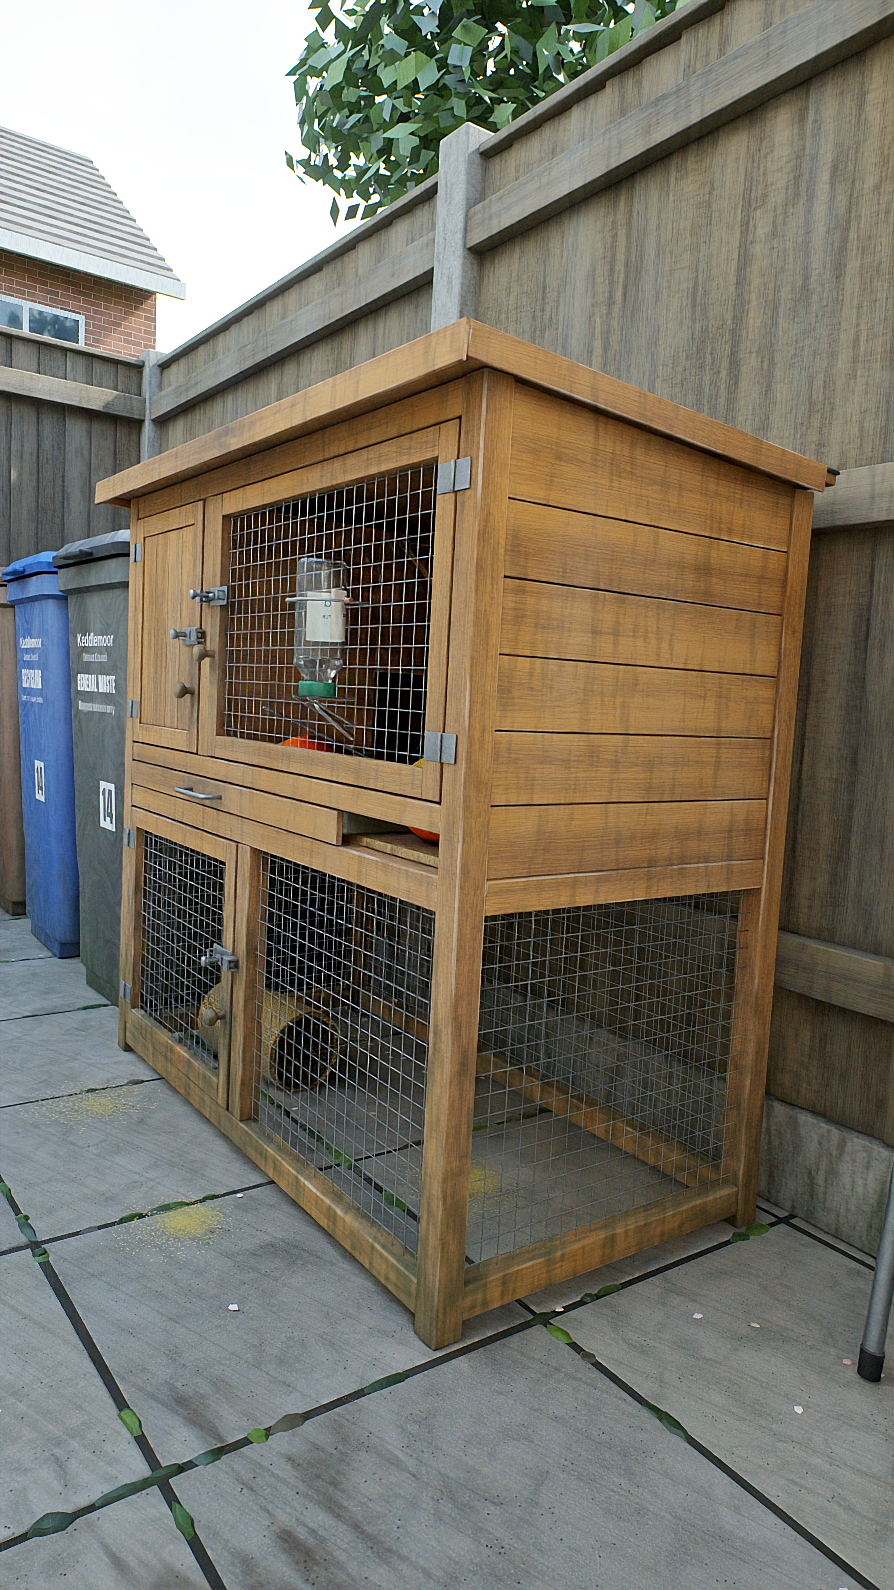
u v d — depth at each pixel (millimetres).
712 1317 1234
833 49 1404
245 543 1546
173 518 1751
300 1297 1228
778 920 1423
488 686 1087
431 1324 1138
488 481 1059
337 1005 2270
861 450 1411
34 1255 1288
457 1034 1111
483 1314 1213
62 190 12429
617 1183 1558
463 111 5901
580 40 5366
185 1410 1032
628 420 1174
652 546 1215
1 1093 1777
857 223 1411
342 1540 887
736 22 1577
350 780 1271
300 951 2314
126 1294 1219
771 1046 1542
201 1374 1086
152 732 1846
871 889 1402
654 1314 1233
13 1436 986
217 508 1598
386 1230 1271
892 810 1379
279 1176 1448
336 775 1300
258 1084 1574
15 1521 890
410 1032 2121
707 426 1188
